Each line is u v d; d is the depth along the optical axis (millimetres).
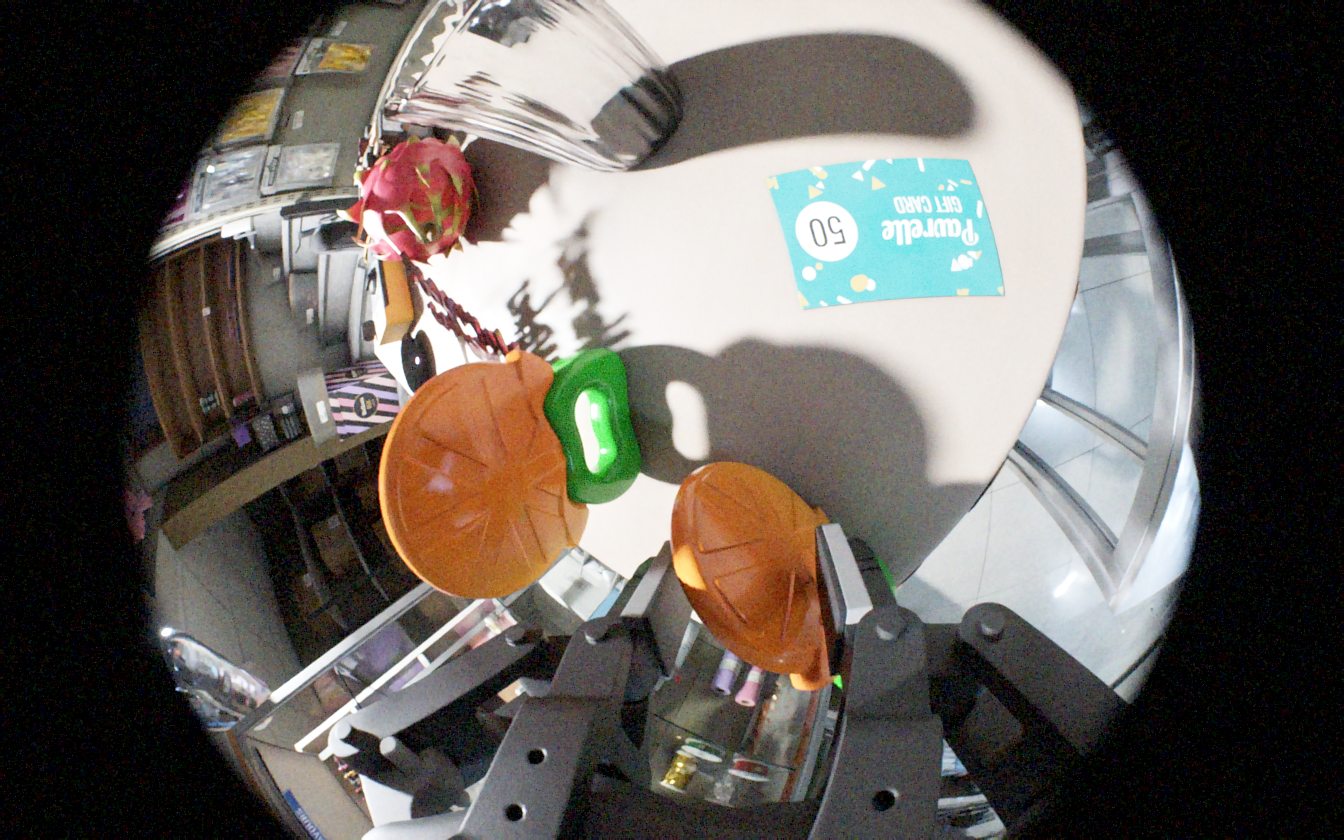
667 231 108
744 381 118
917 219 63
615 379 132
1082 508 115
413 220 101
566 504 108
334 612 1307
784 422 116
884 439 98
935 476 91
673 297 119
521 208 134
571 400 109
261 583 891
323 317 894
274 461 760
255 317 553
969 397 75
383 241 108
